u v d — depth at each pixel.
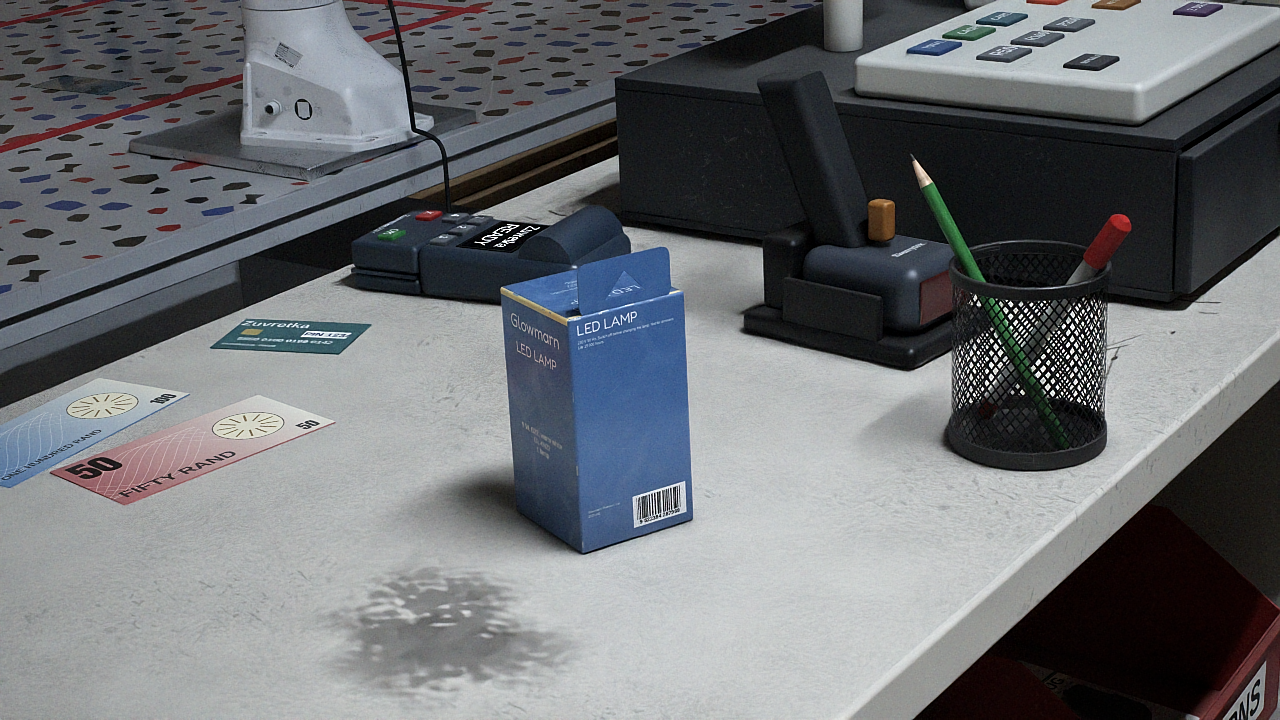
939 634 0.932
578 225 1.370
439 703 0.893
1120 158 1.292
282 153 2.296
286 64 2.317
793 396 1.203
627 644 0.935
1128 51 1.373
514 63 2.730
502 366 1.271
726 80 1.468
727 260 1.444
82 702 0.908
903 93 1.382
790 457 1.121
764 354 1.269
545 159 5.123
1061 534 1.027
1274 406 1.774
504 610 0.971
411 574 1.011
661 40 2.821
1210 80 1.382
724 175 1.464
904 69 1.376
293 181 2.240
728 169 1.461
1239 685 1.620
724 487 1.089
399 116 2.343
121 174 2.302
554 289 1.024
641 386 1.014
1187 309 1.309
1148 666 1.808
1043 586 1.019
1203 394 1.177
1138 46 1.386
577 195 1.611
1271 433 1.783
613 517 1.025
